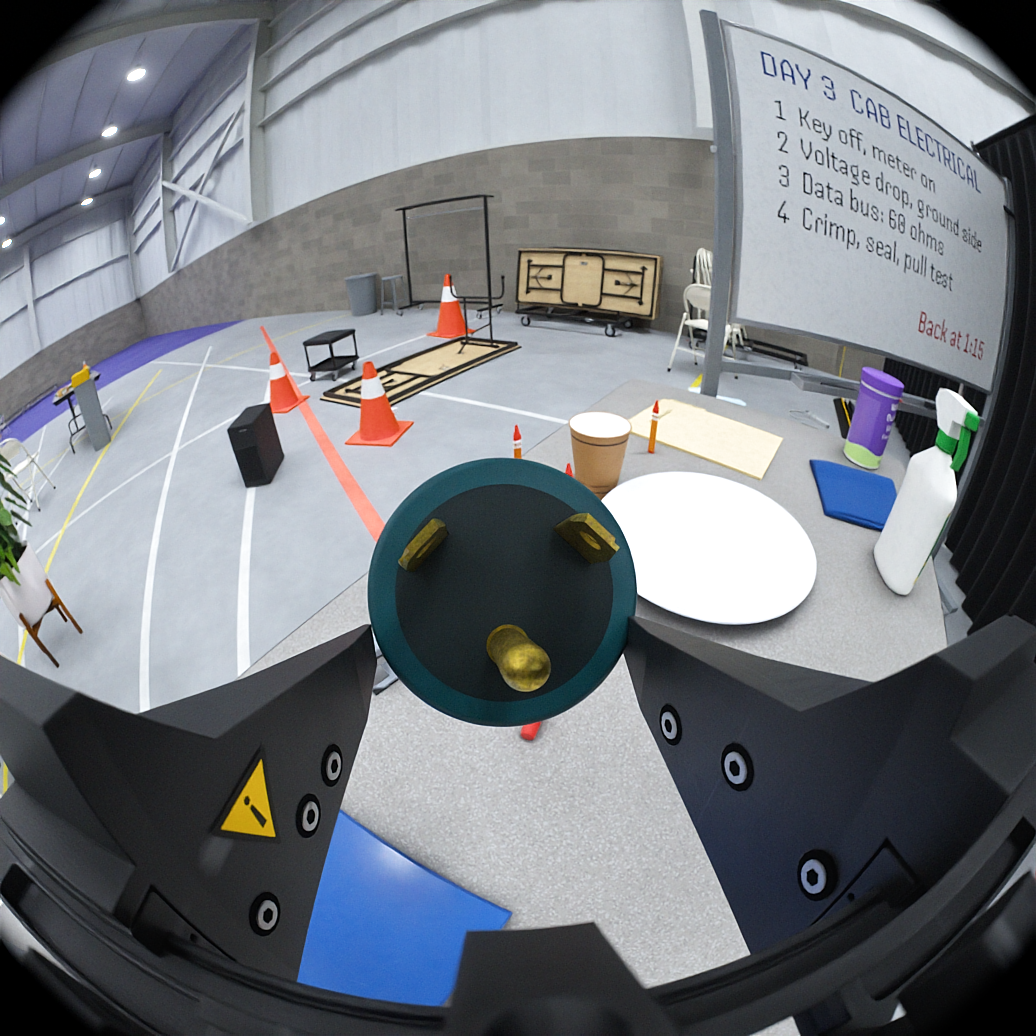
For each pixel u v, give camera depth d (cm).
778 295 86.7
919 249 66.3
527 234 501.6
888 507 60.6
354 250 661.4
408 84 424.5
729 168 69.0
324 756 6.4
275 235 743.8
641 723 37.0
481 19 307.8
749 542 55.4
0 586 79.0
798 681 5.2
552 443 81.2
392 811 30.4
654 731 8.1
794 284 84.1
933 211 56.6
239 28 350.7
